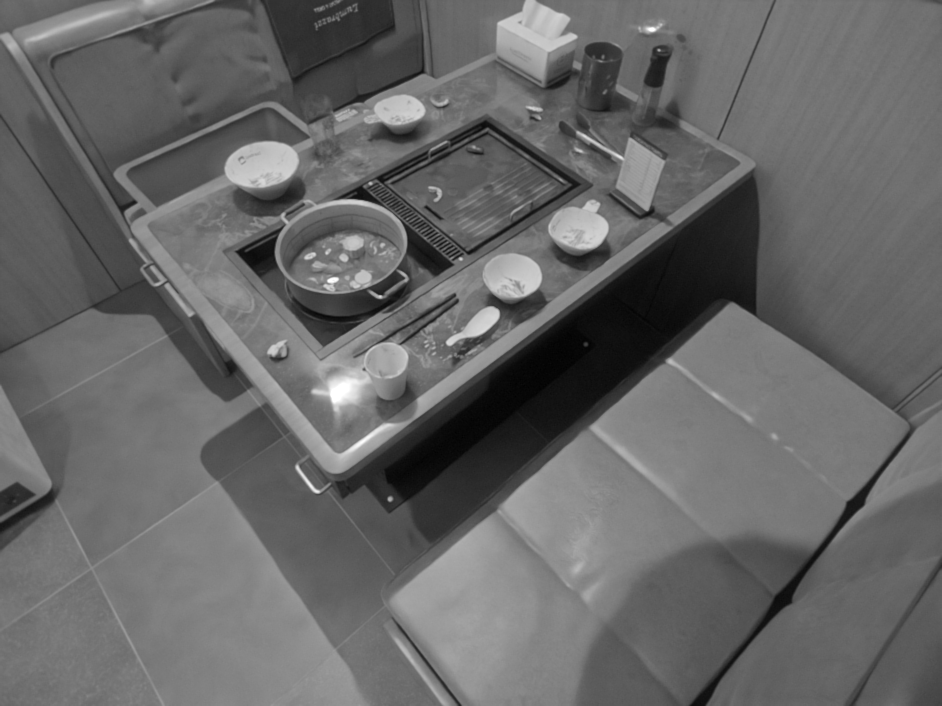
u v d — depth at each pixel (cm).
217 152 184.1
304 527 170.1
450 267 129.6
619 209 137.9
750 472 135.2
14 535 167.5
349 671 149.5
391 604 118.6
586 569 122.6
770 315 172.7
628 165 133.6
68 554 164.8
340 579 162.1
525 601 118.6
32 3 150.6
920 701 67.4
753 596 120.6
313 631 154.6
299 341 114.9
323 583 161.5
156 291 219.3
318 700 145.8
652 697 110.1
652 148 125.6
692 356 154.3
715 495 131.5
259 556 165.3
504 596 119.1
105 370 199.3
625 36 159.1
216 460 181.5
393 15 204.7
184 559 164.5
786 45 130.4
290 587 160.7
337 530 169.8
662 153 124.1
